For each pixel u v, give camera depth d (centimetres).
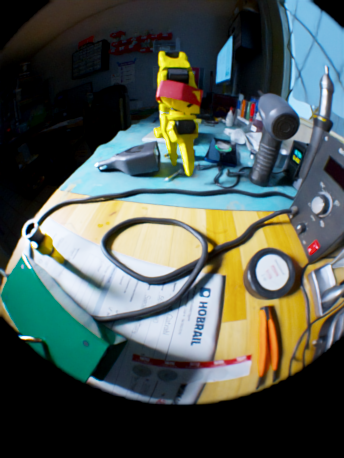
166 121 21.6
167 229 17.0
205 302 9.8
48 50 71.6
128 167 24.0
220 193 22.5
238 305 9.1
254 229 16.8
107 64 109.8
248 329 6.7
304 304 6.7
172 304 9.2
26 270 5.1
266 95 18.3
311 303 6.3
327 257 10.3
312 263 10.8
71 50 88.2
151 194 21.9
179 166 29.1
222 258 13.8
